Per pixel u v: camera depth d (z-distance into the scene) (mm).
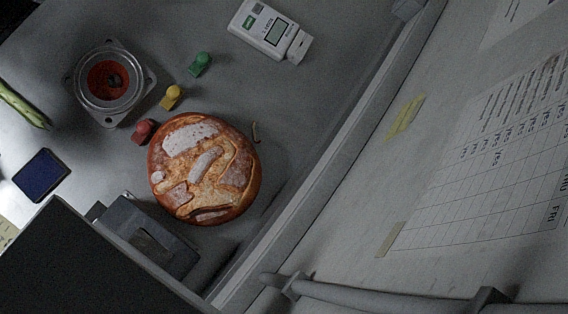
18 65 1152
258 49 1215
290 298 595
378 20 1284
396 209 541
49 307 231
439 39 879
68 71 1110
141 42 1203
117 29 1210
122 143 1108
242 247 990
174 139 1030
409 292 374
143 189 1073
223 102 1166
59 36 1190
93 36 1198
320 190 832
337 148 878
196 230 1047
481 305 242
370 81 1110
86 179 1069
